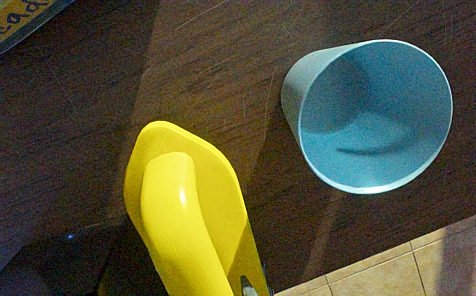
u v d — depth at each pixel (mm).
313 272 257
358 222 247
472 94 225
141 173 185
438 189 243
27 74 205
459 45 215
